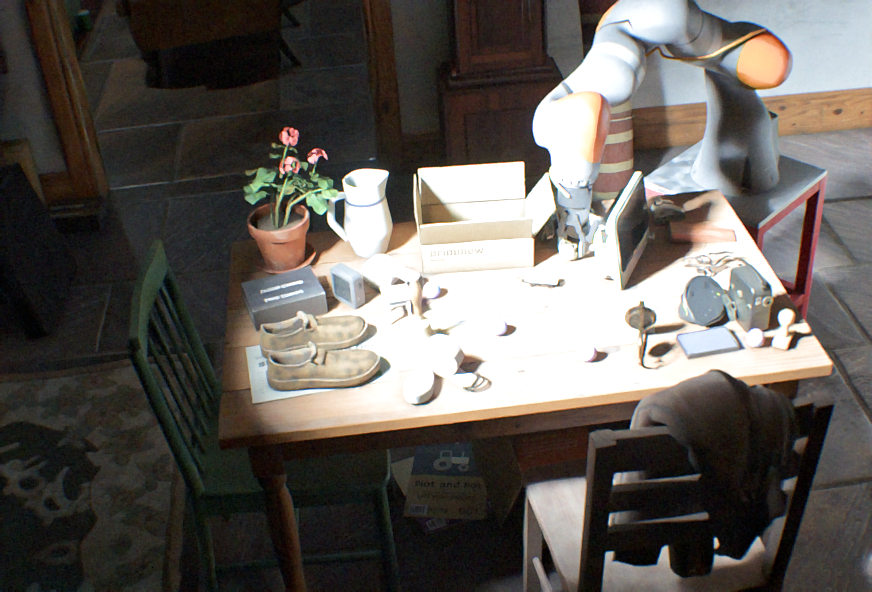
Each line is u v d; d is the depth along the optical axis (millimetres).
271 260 2541
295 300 2368
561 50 4259
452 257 2490
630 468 1778
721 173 2971
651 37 2541
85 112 4248
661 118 4448
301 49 5648
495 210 2627
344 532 2895
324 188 2450
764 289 2191
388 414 2128
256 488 2402
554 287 2440
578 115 2316
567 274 2478
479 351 2270
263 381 2223
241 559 2839
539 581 2564
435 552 2818
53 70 4056
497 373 2208
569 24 4202
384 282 2453
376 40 4136
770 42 2747
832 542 2744
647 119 4445
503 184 2594
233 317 2425
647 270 2471
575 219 2466
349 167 4555
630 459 1766
